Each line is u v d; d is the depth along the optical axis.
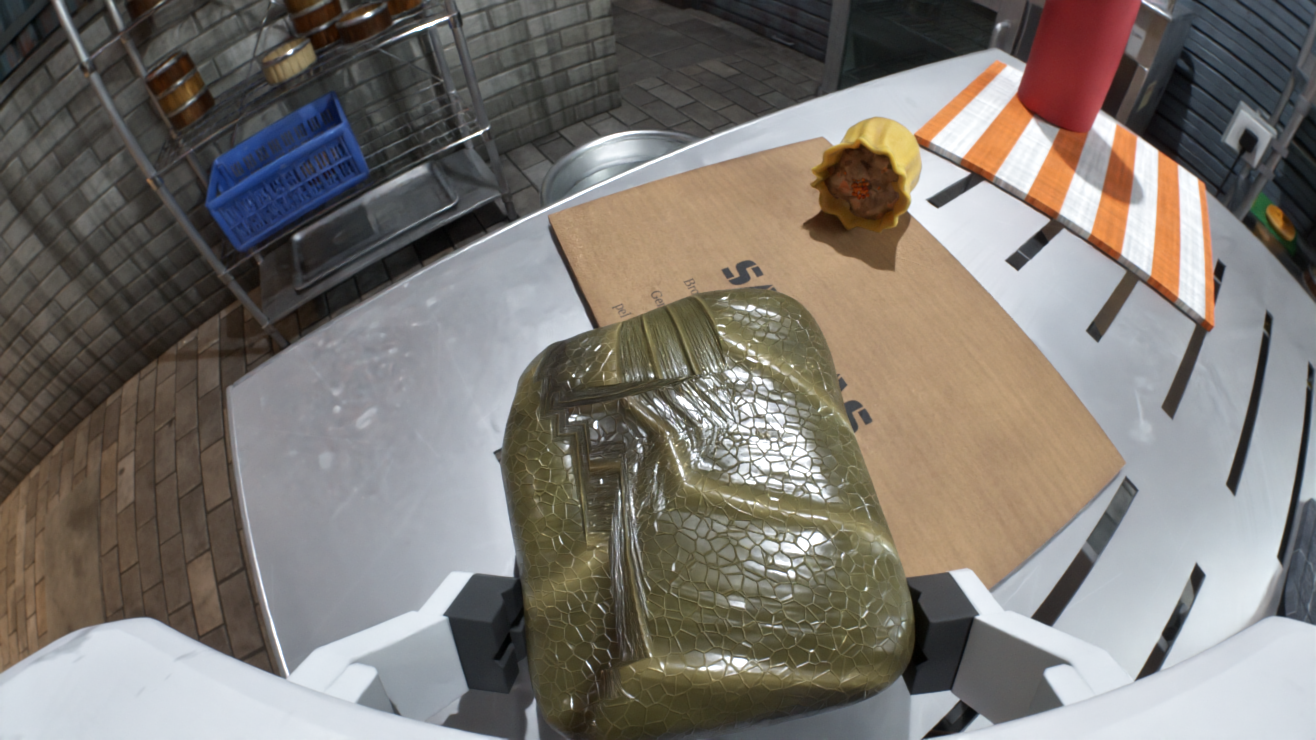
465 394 0.153
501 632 0.083
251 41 0.949
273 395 0.156
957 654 0.074
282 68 0.849
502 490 0.135
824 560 0.077
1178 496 0.116
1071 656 0.055
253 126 1.113
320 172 1.044
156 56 0.781
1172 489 0.118
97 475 1.036
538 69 1.563
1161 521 0.113
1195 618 0.093
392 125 1.400
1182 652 0.089
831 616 0.072
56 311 0.914
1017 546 0.113
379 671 0.068
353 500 0.134
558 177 1.085
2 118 0.487
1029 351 0.146
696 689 0.068
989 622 0.069
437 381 0.156
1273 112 0.590
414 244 1.483
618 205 0.192
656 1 2.636
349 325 0.172
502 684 0.082
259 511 0.131
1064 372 0.146
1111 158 0.216
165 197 0.786
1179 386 0.219
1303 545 0.089
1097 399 0.139
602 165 1.165
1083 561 0.118
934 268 0.168
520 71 1.532
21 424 0.934
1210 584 0.097
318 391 0.156
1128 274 0.227
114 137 0.818
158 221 1.061
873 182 0.162
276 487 0.136
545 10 1.420
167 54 0.803
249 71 0.967
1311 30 0.362
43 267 0.815
